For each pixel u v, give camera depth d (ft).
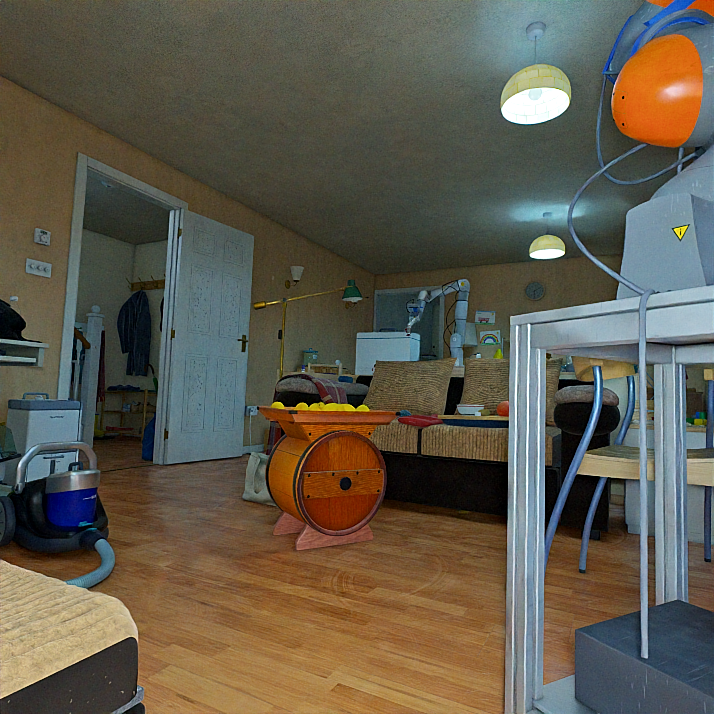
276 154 11.908
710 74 2.310
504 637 4.105
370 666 3.591
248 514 7.843
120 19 7.696
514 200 14.115
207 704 3.088
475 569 5.714
